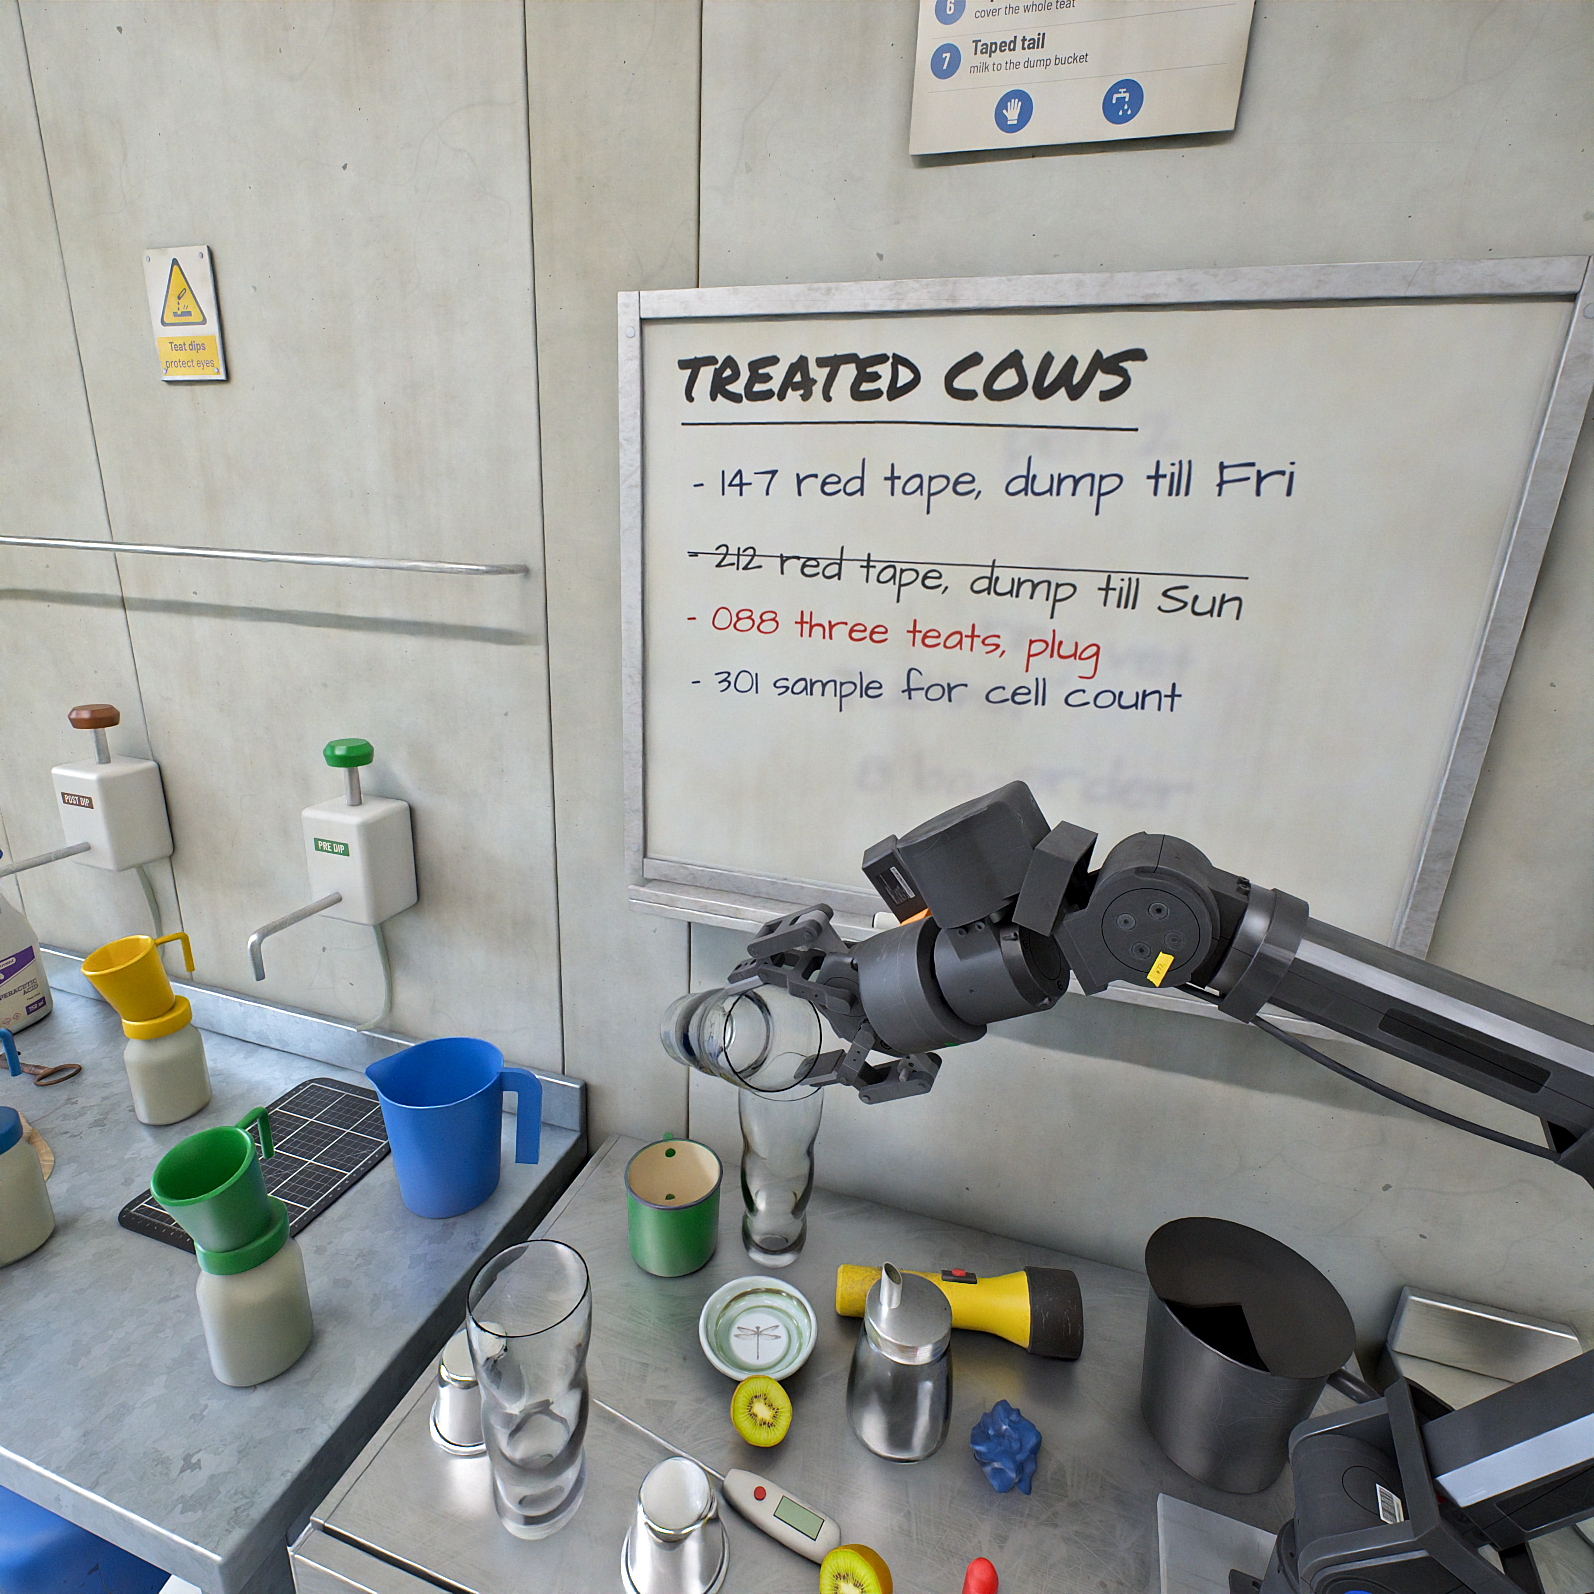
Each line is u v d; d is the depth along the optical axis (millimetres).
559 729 819
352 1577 531
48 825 1094
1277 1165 719
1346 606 582
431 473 787
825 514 672
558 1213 820
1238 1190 736
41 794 1082
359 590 847
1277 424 566
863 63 595
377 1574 534
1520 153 505
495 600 802
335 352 783
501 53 668
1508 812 599
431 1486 582
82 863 978
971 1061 781
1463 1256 692
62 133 809
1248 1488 596
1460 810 589
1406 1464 433
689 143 644
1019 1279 706
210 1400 631
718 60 623
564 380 724
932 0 568
